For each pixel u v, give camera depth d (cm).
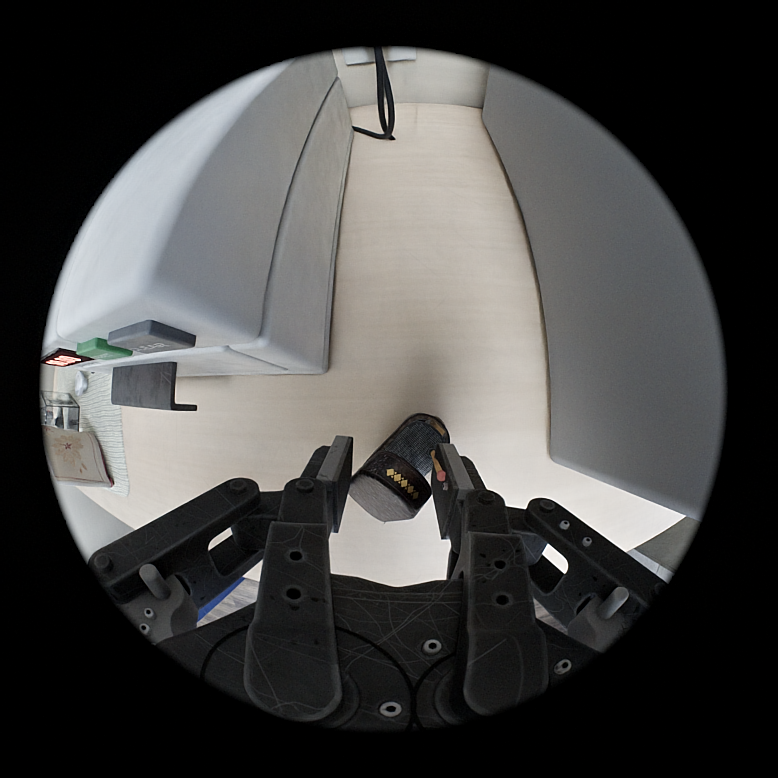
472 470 9.8
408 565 16.9
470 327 17.7
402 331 18.0
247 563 6.2
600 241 8.7
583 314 11.6
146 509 19.3
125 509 19.7
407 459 12.9
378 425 17.8
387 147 19.5
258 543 6.6
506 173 18.2
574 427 13.0
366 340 18.2
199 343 8.3
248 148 5.6
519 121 11.1
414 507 8.9
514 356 17.3
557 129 7.6
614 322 9.0
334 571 17.3
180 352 10.1
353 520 17.5
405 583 16.8
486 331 17.5
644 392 7.2
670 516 14.2
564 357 14.2
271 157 7.2
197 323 6.2
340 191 17.7
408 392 17.7
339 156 15.9
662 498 5.4
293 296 11.5
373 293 18.4
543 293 16.1
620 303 8.3
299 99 7.3
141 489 19.5
